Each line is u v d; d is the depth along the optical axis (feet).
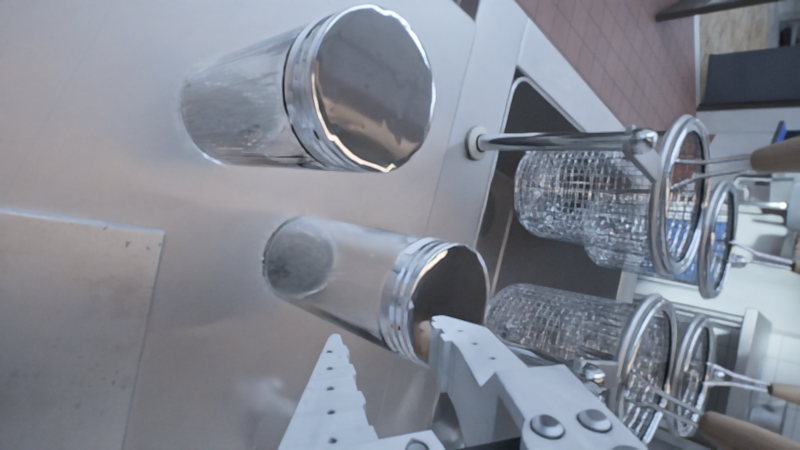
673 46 10.492
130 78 0.608
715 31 12.920
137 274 0.615
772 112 11.240
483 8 1.413
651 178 1.251
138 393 0.663
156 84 0.631
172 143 0.656
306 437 0.303
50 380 0.559
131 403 0.631
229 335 0.752
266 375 0.810
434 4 0.989
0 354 0.521
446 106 1.055
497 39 1.482
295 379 0.854
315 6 0.789
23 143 0.538
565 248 2.788
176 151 0.661
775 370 6.776
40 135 0.548
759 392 6.846
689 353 1.725
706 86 12.778
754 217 9.149
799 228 6.354
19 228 0.521
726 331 7.320
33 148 0.545
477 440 0.369
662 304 1.368
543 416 0.274
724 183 1.875
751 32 16.423
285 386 0.841
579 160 2.346
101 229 0.579
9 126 0.527
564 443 0.258
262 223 0.770
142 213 0.639
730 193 1.973
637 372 1.216
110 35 0.586
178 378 0.702
